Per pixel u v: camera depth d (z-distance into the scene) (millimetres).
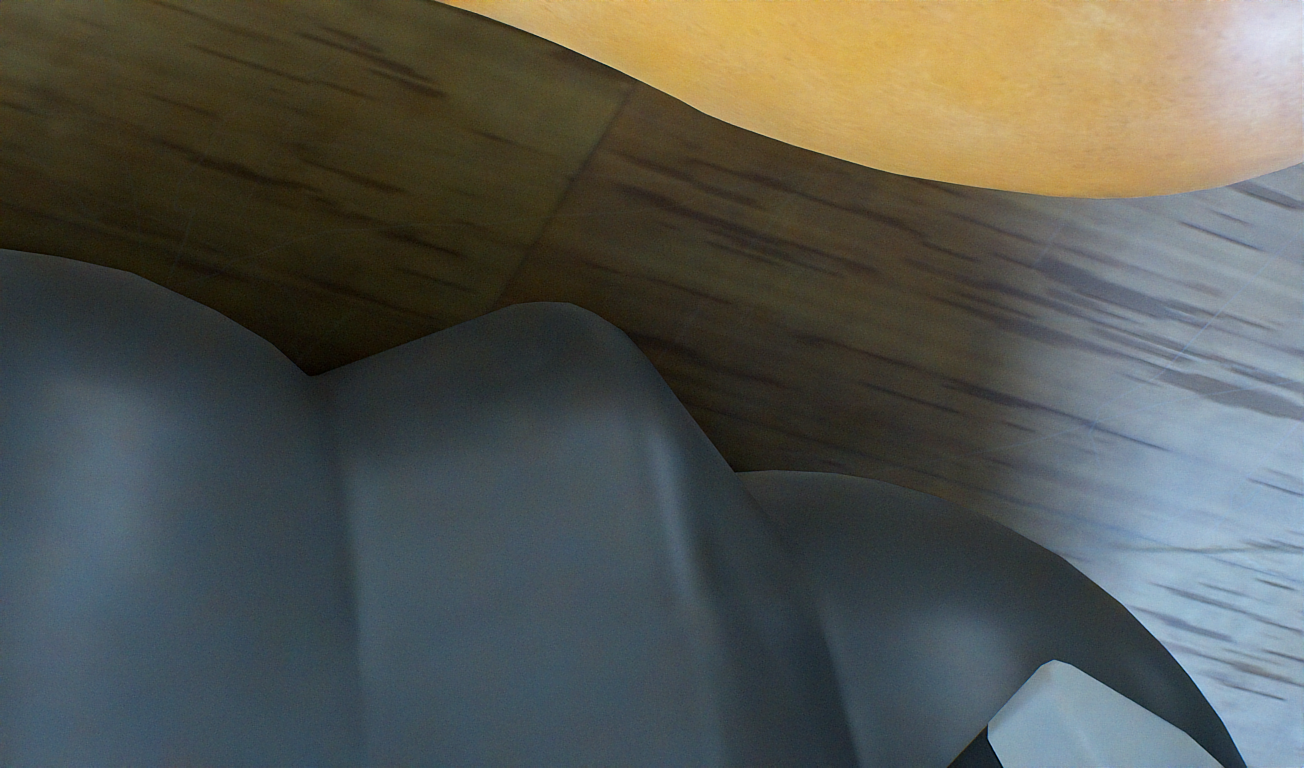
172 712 151
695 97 141
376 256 220
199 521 165
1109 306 227
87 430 168
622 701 158
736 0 126
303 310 223
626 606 164
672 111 210
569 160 213
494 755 157
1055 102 125
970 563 196
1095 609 198
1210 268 224
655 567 166
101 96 207
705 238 220
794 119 136
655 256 221
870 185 216
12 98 207
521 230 218
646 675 159
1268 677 262
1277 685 263
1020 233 221
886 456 238
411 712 161
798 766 163
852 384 232
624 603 164
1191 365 232
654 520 170
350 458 181
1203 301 227
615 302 224
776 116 137
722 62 132
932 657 184
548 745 156
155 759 148
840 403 233
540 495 174
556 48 206
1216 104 125
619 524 170
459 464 178
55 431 167
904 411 234
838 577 191
